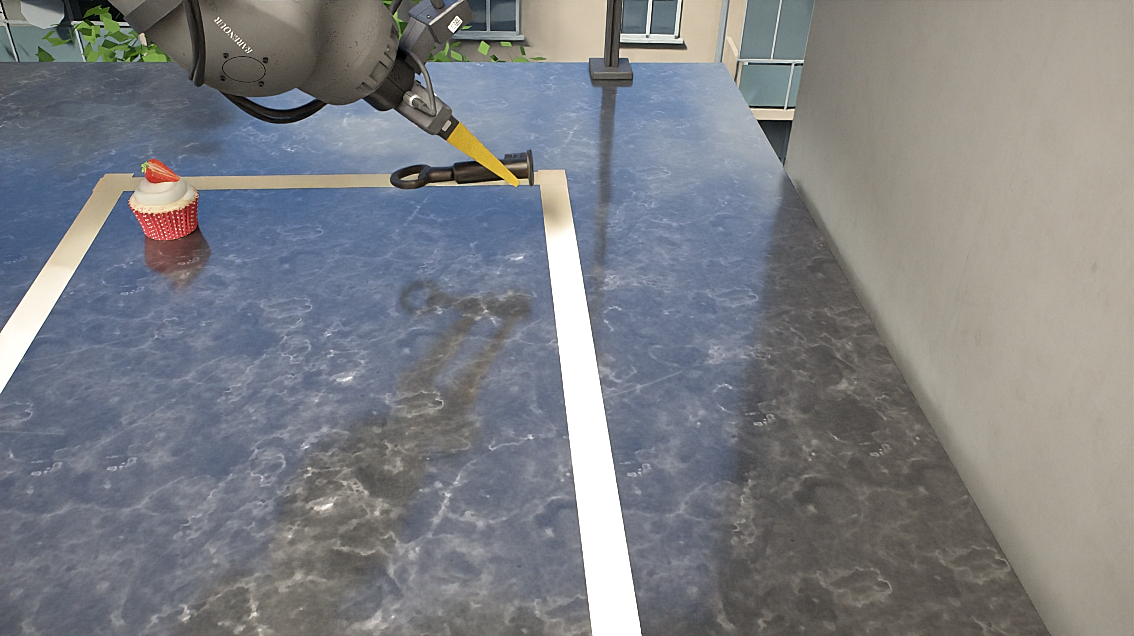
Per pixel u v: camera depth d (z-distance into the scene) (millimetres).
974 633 642
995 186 1097
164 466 742
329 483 733
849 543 702
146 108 1270
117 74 1358
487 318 913
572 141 1232
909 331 1338
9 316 891
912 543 704
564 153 1203
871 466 768
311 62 719
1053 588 973
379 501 720
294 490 726
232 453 756
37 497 712
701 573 675
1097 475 900
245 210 1063
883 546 701
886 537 708
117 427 776
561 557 683
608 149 1216
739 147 1234
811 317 932
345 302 927
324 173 1139
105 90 1312
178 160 1153
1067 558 948
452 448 769
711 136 1258
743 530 709
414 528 700
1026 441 1026
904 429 805
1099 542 896
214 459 750
